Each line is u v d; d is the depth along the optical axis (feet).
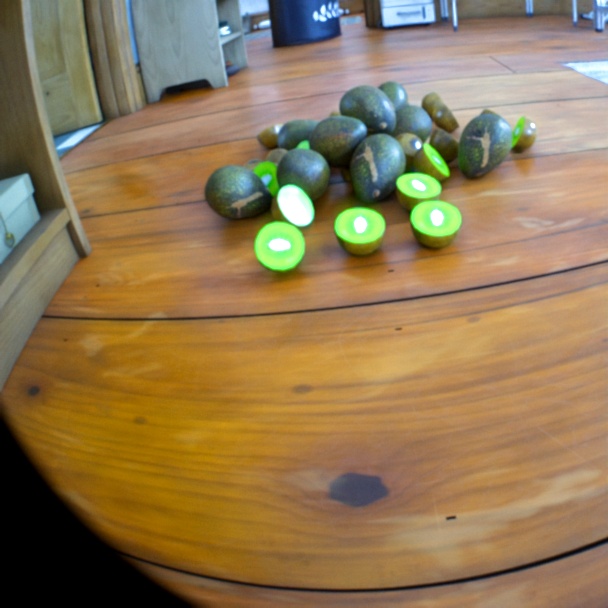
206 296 1.437
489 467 0.825
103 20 3.833
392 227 1.794
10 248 1.198
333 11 7.486
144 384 1.034
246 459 0.847
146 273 1.565
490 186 2.043
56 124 4.028
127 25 4.151
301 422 0.967
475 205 1.899
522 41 5.708
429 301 1.377
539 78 3.803
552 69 4.108
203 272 1.572
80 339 1.170
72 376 1.000
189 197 2.193
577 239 1.600
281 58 6.162
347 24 9.733
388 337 1.244
